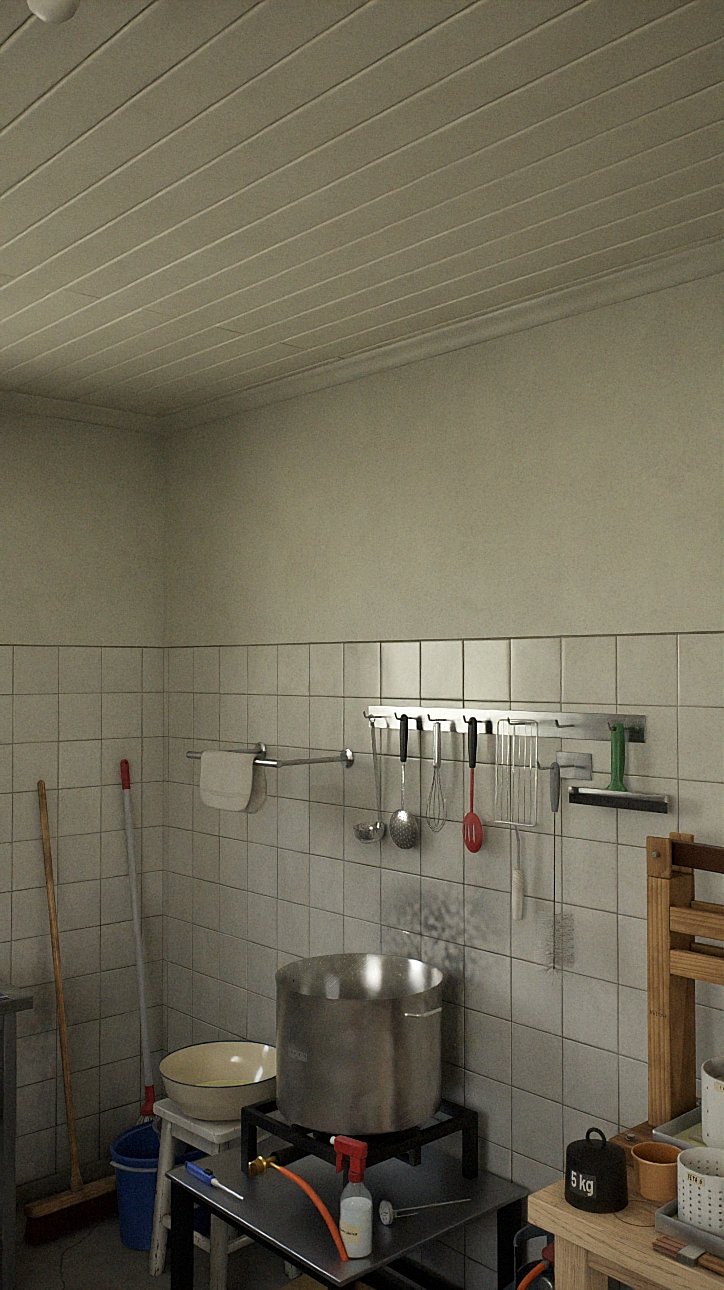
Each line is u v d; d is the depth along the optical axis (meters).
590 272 2.384
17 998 2.860
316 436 3.213
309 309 2.630
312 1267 2.231
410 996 2.482
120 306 2.607
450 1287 2.695
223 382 3.298
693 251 2.251
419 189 1.972
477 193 1.990
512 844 2.640
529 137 1.779
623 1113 2.398
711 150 1.824
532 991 2.589
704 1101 1.989
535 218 2.099
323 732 3.165
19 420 3.471
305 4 1.424
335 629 3.138
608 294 2.440
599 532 2.470
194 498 3.682
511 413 2.666
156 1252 3.008
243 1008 3.432
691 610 2.296
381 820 2.975
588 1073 2.468
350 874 3.070
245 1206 2.473
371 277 2.415
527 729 2.605
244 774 2.981
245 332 2.808
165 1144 3.018
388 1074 2.452
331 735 3.139
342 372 3.096
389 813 2.957
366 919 3.019
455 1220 2.409
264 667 3.377
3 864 3.410
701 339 2.288
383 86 1.624
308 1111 2.473
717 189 1.973
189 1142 2.961
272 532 3.362
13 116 1.711
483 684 2.716
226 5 1.426
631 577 2.406
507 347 2.679
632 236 2.187
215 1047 3.200
